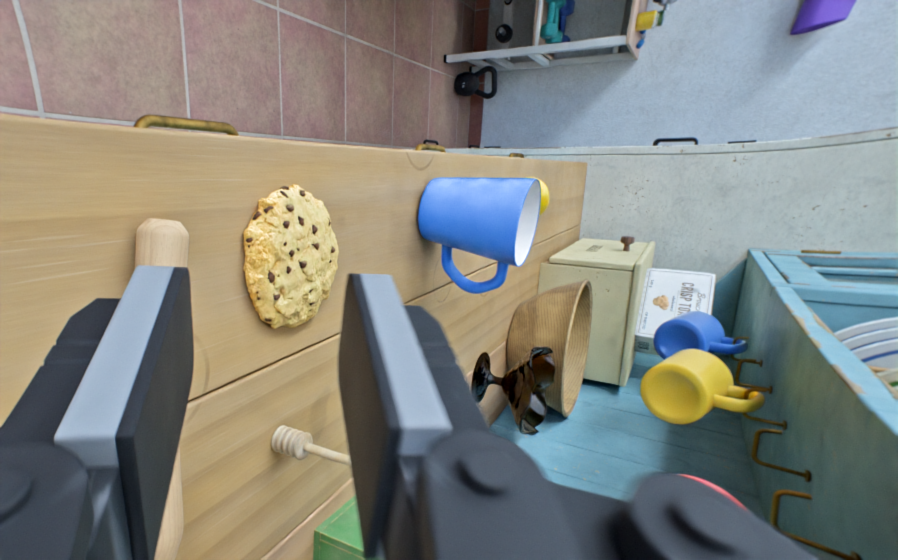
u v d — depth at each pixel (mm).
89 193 260
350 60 1929
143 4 1220
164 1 1263
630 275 1020
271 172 367
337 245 435
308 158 400
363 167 468
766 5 2294
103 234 269
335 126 1903
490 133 2925
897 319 771
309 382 440
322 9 1758
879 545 419
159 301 70
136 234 277
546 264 1096
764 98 2332
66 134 247
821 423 526
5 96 1016
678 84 2457
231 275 347
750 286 1115
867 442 434
